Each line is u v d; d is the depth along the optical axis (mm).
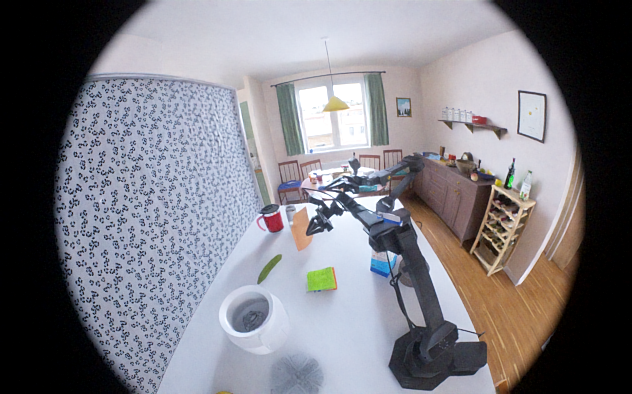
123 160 273
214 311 511
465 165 1370
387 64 2129
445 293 445
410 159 750
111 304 159
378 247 376
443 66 1484
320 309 514
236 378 281
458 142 1777
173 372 229
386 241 343
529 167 684
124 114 239
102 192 200
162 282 387
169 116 449
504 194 894
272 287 625
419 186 2539
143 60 396
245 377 290
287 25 925
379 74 2297
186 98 523
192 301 503
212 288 623
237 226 960
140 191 350
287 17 800
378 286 559
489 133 1145
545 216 526
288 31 1033
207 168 722
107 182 217
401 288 526
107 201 219
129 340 161
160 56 518
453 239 1709
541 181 558
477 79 1007
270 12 685
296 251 816
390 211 780
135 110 280
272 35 1047
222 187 844
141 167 351
